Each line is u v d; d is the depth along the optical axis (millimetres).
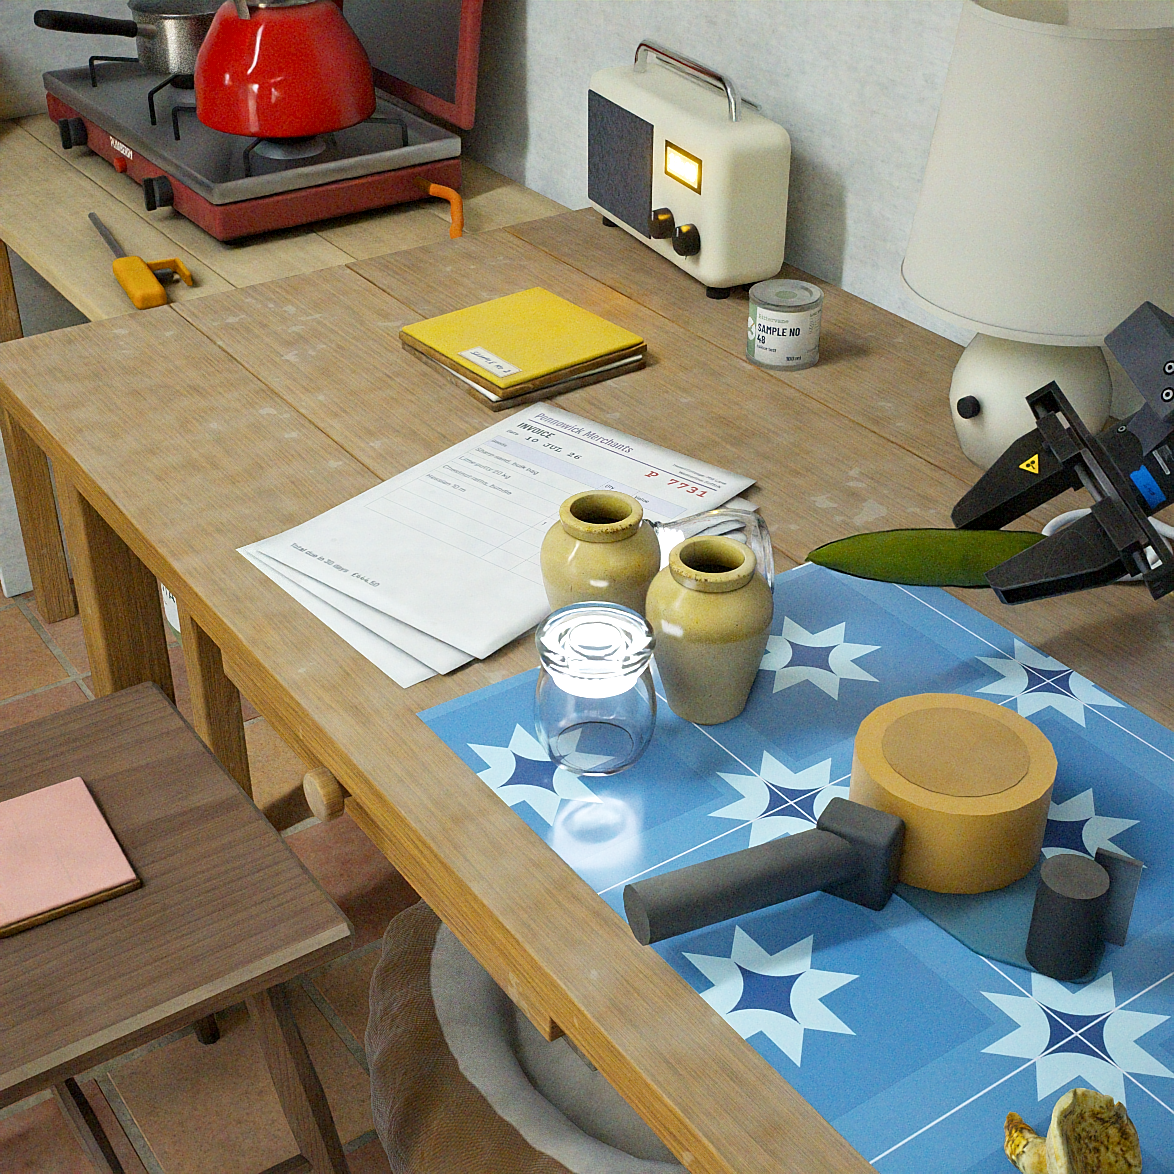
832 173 1550
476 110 2041
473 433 1313
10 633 2432
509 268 1605
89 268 1748
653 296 1548
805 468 1266
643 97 1558
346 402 1358
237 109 1799
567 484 1231
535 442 1287
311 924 1286
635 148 1573
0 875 1313
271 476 1252
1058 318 1122
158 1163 1648
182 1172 1637
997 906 858
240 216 1773
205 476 1251
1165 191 1096
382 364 1420
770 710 1005
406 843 932
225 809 1401
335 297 1543
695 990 812
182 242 1812
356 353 1439
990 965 827
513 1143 1464
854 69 1486
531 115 1942
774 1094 760
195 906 1302
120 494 1227
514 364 1364
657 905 801
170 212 1891
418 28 1913
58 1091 1494
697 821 918
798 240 1618
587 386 1385
